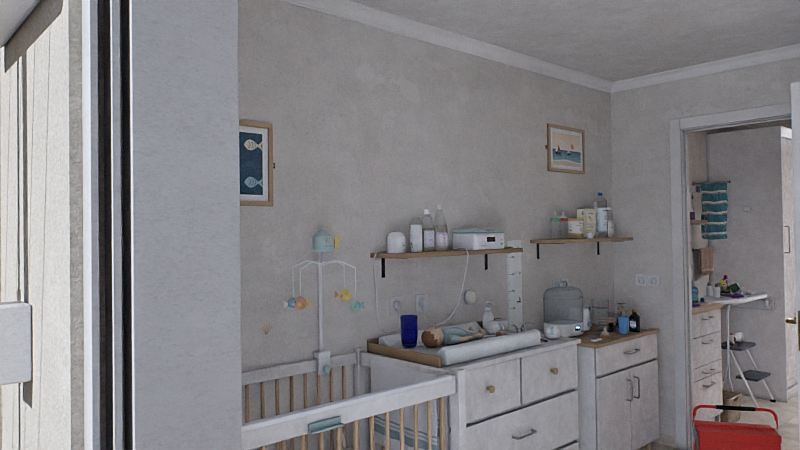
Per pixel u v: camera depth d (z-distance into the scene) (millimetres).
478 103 3415
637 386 3674
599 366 3387
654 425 3809
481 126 3428
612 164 4385
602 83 4273
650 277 4167
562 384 3001
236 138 756
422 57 3127
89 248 646
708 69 3880
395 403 2097
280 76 2563
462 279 3296
